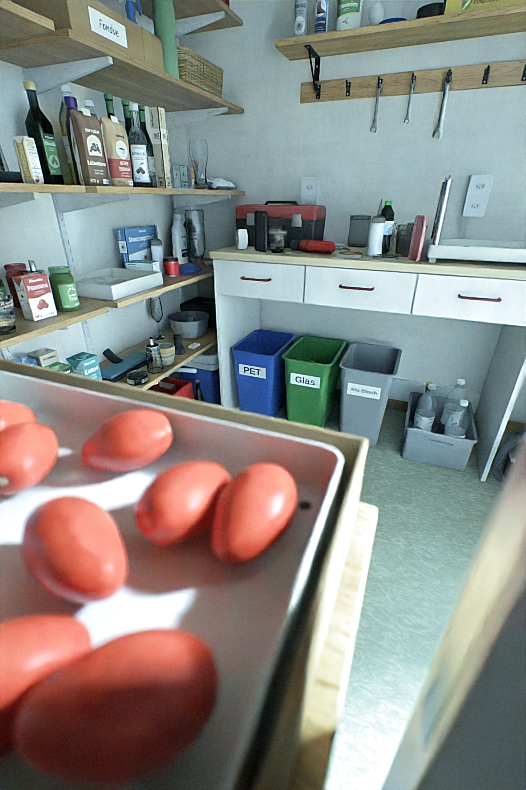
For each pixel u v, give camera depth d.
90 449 0.291
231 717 0.165
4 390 0.398
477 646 0.133
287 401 1.942
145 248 1.741
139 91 1.447
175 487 0.226
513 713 0.132
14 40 1.014
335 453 0.267
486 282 1.307
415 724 0.203
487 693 0.132
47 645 0.155
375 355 1.994
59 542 0.195
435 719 0.167
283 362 2.026
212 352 2.093
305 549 0.243
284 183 1.916
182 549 0.243
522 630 0.114
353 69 1.612
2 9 0.813
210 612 0.206
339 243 1.908
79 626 0.170
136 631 0.154
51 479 0.302
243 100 1.824
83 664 0.137
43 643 0.154
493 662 0.125
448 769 0.162
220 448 0.314
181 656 0.147
